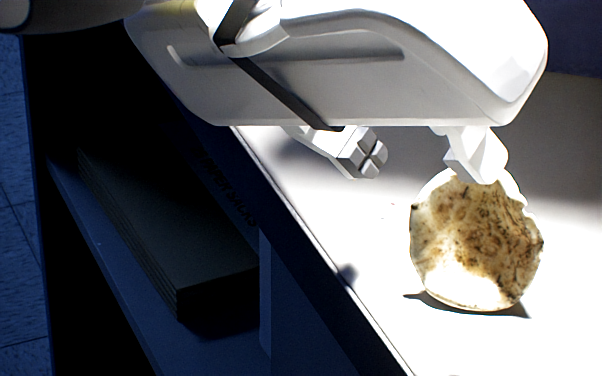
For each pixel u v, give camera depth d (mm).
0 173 2442
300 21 595
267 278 1260
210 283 1337
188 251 1365
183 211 1413
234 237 1382
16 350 2108
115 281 1383
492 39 585
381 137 827
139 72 1544
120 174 1459
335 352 801
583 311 713
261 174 804
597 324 705
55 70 1507
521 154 815
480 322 706
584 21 859
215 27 653
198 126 889
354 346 732
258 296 1366
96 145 1498
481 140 660
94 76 1527
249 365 1295
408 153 815
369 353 716
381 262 741
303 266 774
